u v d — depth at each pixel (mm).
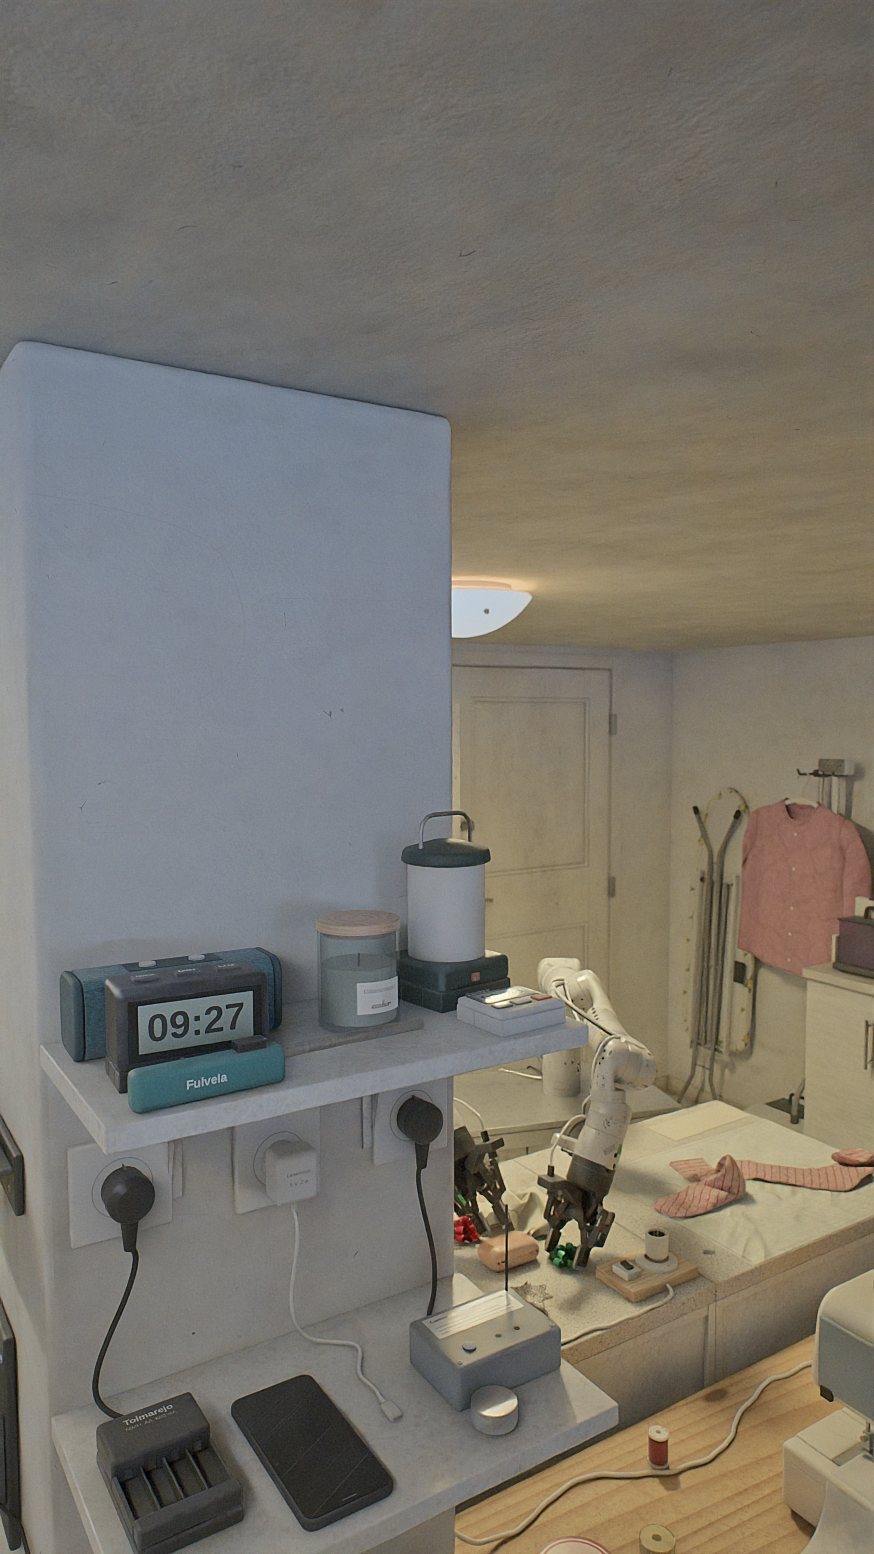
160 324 759
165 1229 880
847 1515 1219
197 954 838
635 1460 1391
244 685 889
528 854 4294
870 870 3659
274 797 910
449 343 799
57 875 815
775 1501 1319
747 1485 1346
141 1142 659
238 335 781
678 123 505
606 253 645
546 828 4338
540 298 714
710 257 652
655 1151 2134
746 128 510
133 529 830
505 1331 885
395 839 980
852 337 792
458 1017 871
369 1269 993
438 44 445
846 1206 1893
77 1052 761
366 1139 977
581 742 4413
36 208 587
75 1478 770
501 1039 820
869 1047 3293
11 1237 968
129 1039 705
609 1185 1704
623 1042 1764
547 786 4327
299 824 925
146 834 851
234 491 874
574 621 3154
